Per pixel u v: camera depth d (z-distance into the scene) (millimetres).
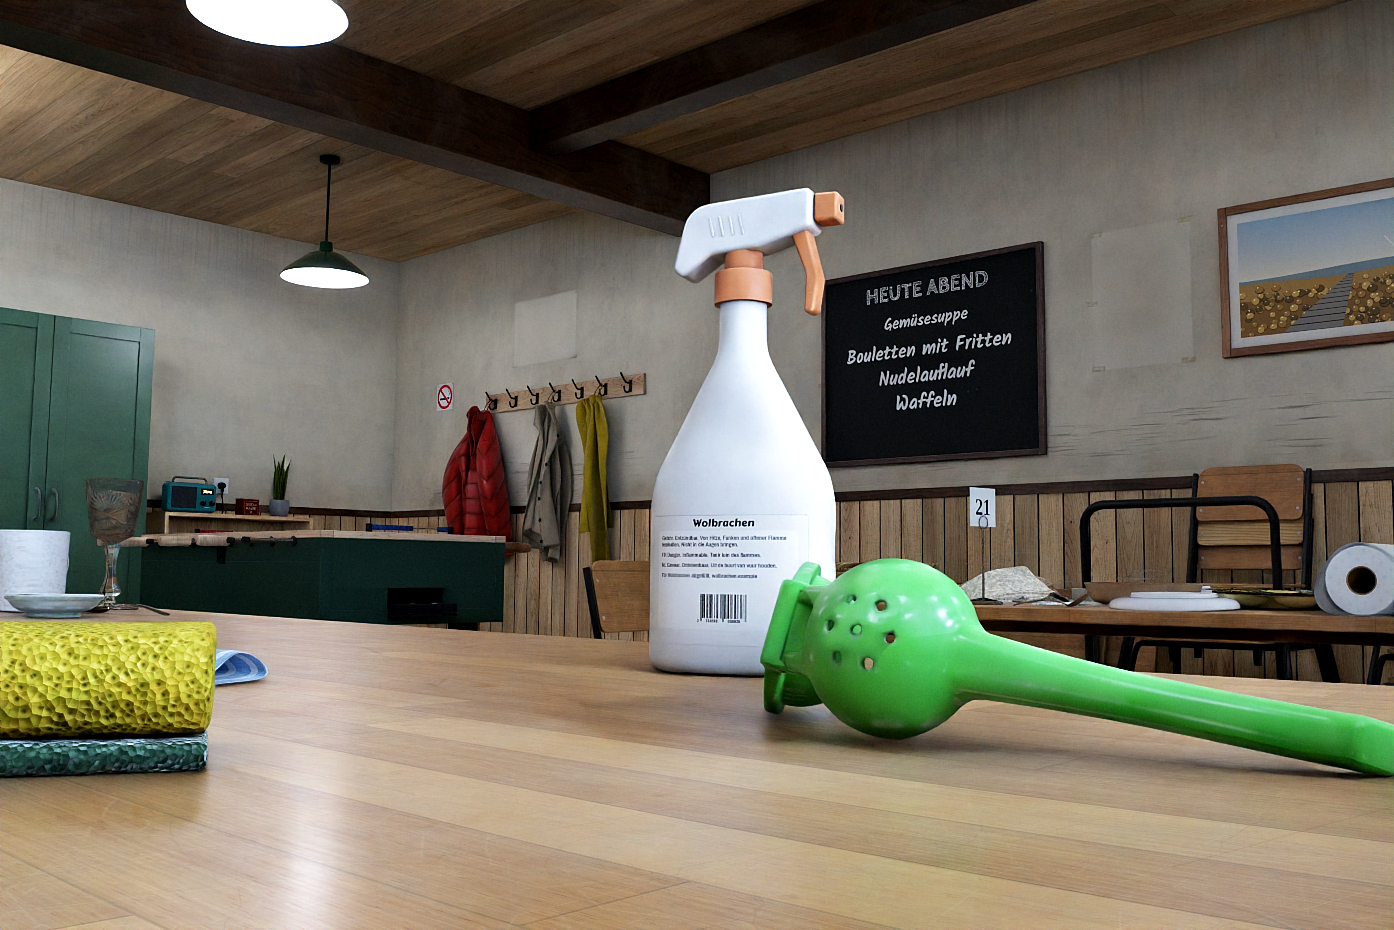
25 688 320
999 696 393
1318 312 3833
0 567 1384
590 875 231
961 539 4665
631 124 4596
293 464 6794
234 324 6578
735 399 686
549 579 6246
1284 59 3965
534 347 6453
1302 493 3680
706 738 422
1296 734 349
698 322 5668
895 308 4916
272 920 197
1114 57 4315
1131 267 4279
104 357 5621
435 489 6959
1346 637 1895
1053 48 4253
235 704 505
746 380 686
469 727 444
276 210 6289
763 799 310
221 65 3947
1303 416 3857
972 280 4686
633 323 5959
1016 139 4619
